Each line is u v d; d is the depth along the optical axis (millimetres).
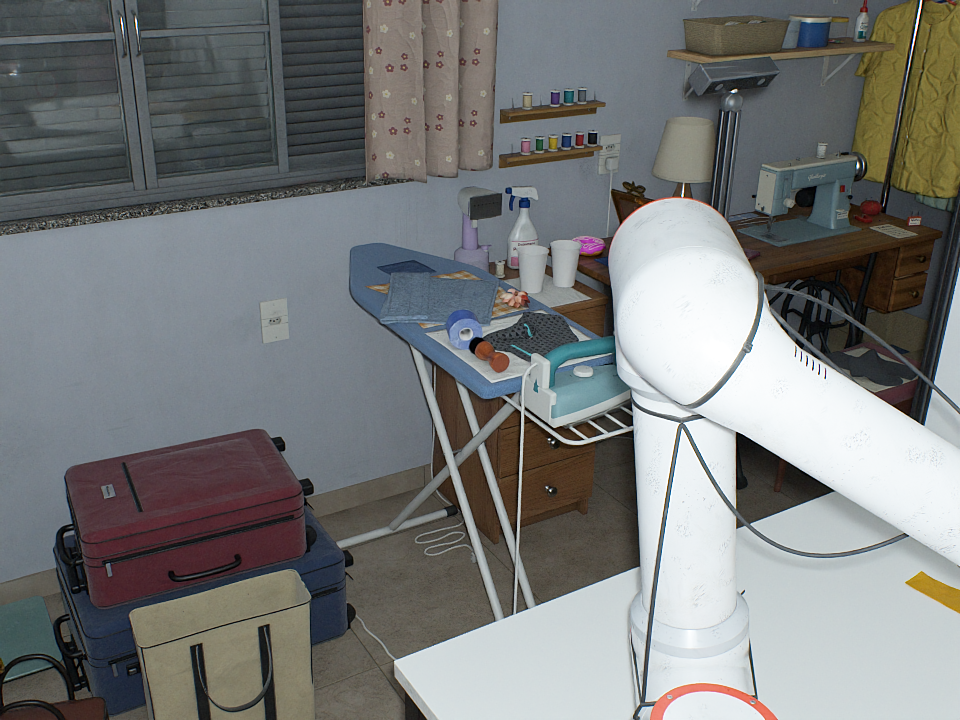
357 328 2943
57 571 2547
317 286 2827
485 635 1395
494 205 2818
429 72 2650
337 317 2896
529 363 2079
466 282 2497
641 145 3230
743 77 1216
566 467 2996
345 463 3095
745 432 746
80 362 2565
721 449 898
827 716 1266
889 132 3540
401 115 2639
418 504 2806
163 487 2360
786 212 3172
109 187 2475
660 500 922
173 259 2591
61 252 2444
